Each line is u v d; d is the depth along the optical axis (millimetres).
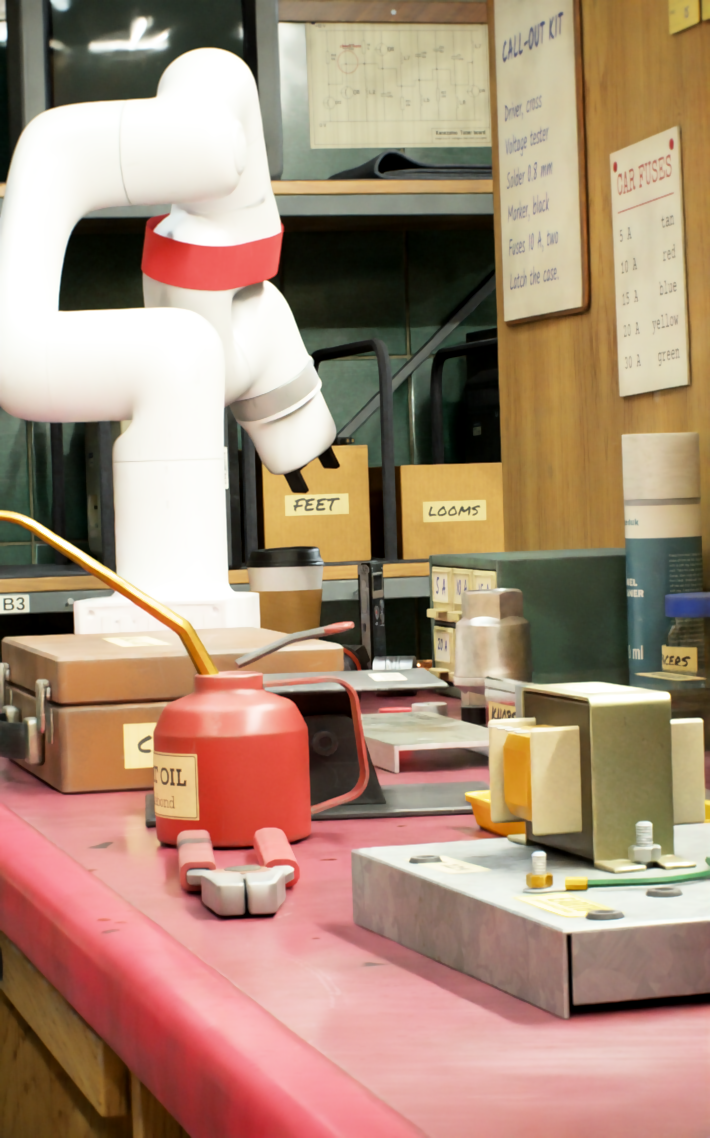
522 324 2530
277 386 2413
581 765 1036
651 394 2223
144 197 2214
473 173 4064
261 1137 798
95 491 4290
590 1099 778
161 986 982
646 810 1032
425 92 4594
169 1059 934
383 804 1462
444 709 1943
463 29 4606
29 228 2158
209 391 2095
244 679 1350
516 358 2551
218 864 1283
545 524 2490
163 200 2218
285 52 4539
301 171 4550
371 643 2516
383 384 4028
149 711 1598
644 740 1031
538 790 1033
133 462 2091
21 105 3974
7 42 4079
